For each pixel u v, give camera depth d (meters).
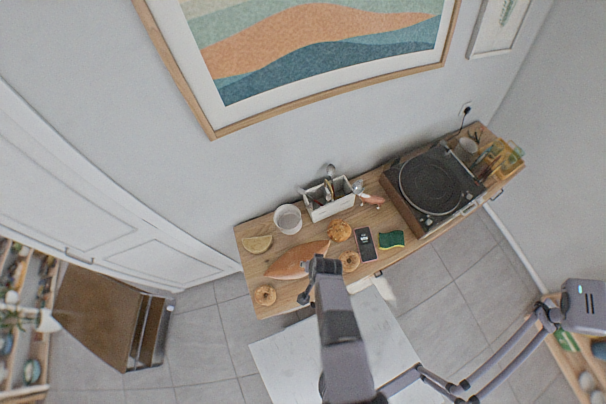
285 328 1.178
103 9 0.230
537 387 0.600
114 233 0.696
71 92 0.299
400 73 0.577
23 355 0.992
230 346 1.239
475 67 0.695
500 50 0.623
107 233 0.678
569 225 0.734
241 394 1.019
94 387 0.977
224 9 0.321
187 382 1.074
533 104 0.823
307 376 0.596
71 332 0.939
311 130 0.679
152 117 0.440
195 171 0.628
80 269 1.270
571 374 0.511
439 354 0.974
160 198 0.655
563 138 0.693
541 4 0.475
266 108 0.540
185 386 1.054
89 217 0.577
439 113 0.872
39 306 1.398
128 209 0.614
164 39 0.317
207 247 1.031
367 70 0.548
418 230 0.730
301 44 0.432
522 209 1.103
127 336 0.947
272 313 0.705
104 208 0.580
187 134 0.519
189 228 0.858
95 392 0.950
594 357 0.412
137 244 0.813
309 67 0.487
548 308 0.228
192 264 1.180
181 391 1.029
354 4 0.385
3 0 0.126
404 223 0.824
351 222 0.872
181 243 0.939
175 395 1.008
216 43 0.367
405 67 0.578
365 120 0.732
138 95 0.385
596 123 0.494
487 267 1.216
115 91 0.352
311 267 0.389
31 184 0.376
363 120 0.728
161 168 0.565
